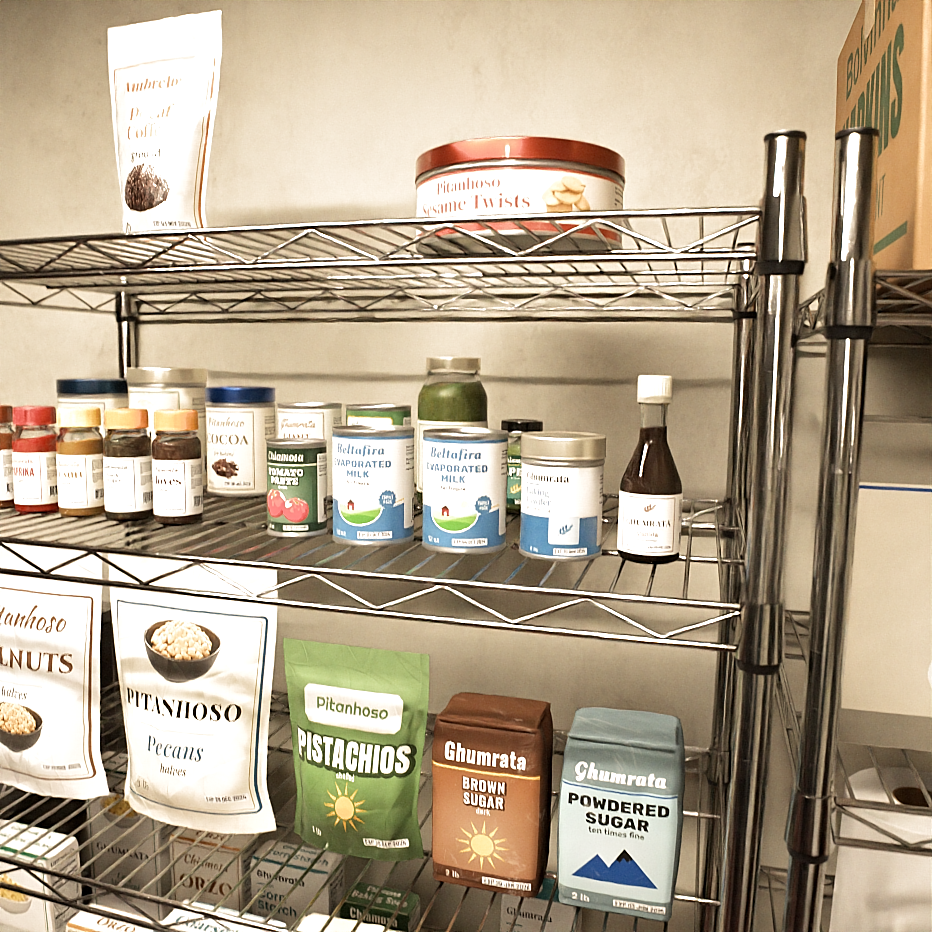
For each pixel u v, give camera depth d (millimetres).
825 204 944
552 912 941
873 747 993
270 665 815
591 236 675
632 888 697
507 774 719
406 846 785
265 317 1165
